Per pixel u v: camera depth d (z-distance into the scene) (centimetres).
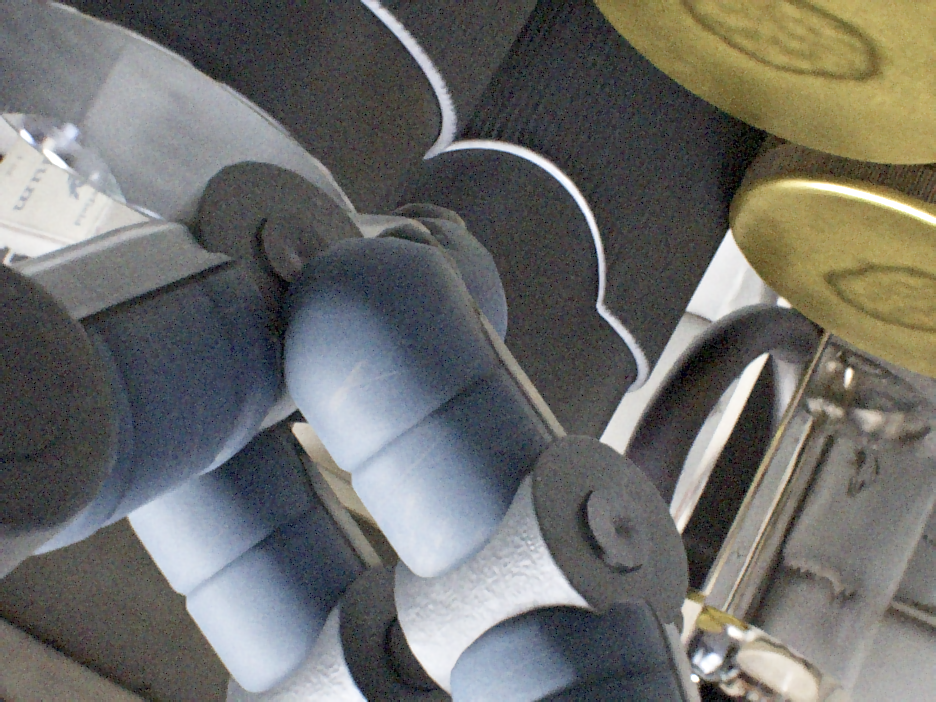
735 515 41.0
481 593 12.8
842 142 29.1
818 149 29.8
